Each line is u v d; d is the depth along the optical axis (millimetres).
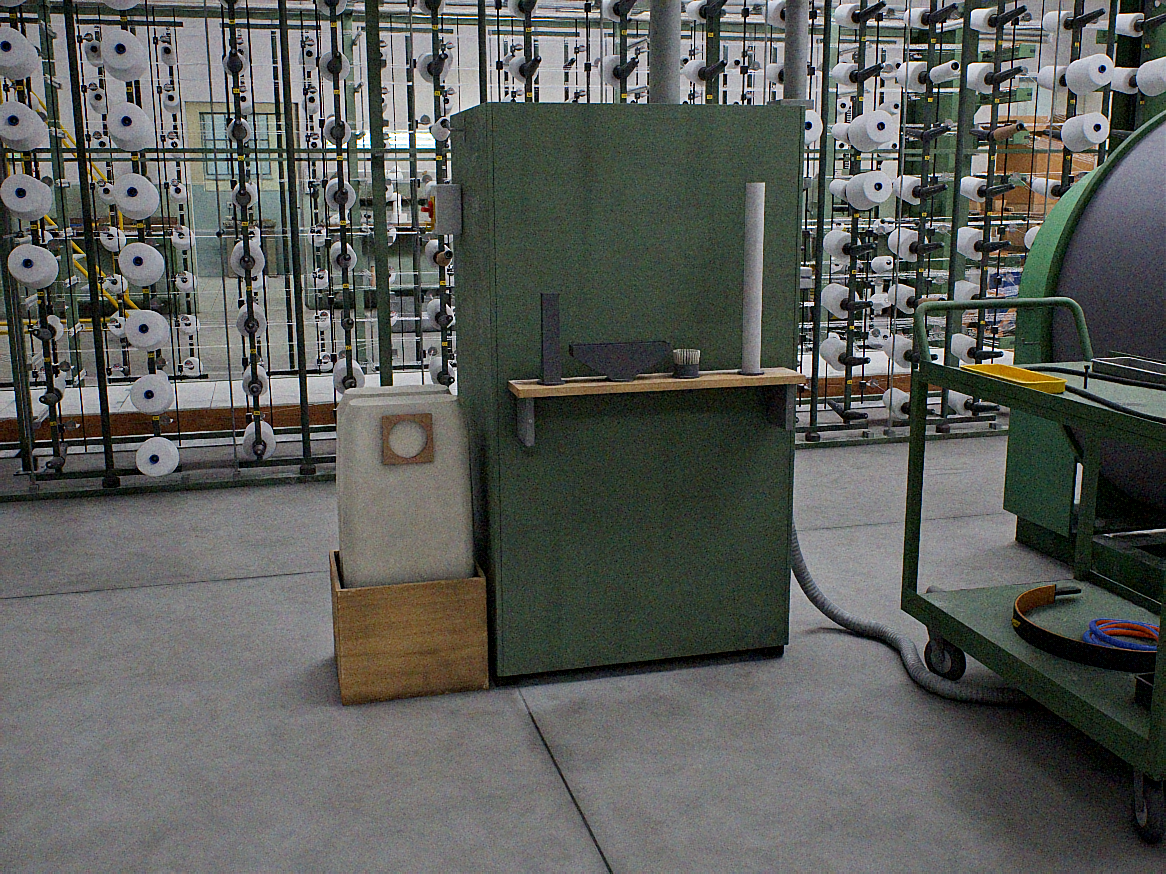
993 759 2631
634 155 2815
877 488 4973
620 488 2975
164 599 3689
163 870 2224
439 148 5028
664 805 2445
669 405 2964
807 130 5223
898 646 3212
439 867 2228
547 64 12474
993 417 5982
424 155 12338
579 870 2215
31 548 4221
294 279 4983
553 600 2989
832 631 3389
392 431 2857
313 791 2511
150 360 4901
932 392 6444
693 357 2846
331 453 5693
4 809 2447
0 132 4413
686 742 2721
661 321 2915
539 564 2960
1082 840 2305
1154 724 2200
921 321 3001
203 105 16507
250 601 3666
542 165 2764
